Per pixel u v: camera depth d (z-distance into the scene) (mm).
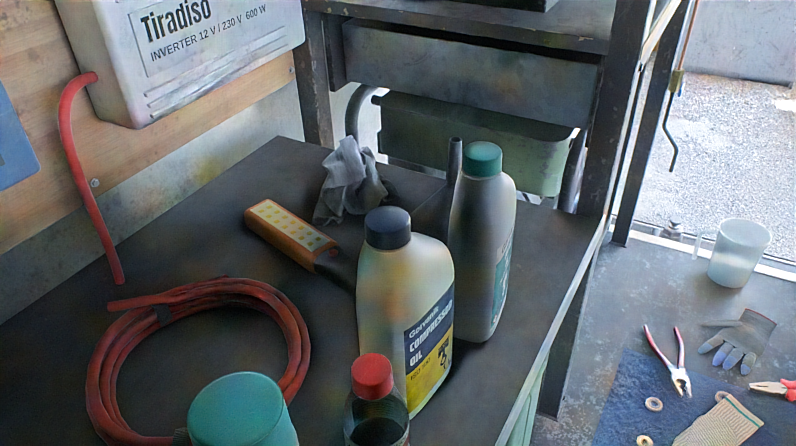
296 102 1216
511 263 781
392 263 469
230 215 888
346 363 654
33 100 617
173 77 677
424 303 513
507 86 884
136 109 645
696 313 1365
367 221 466
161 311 690
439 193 786
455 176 762
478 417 593
